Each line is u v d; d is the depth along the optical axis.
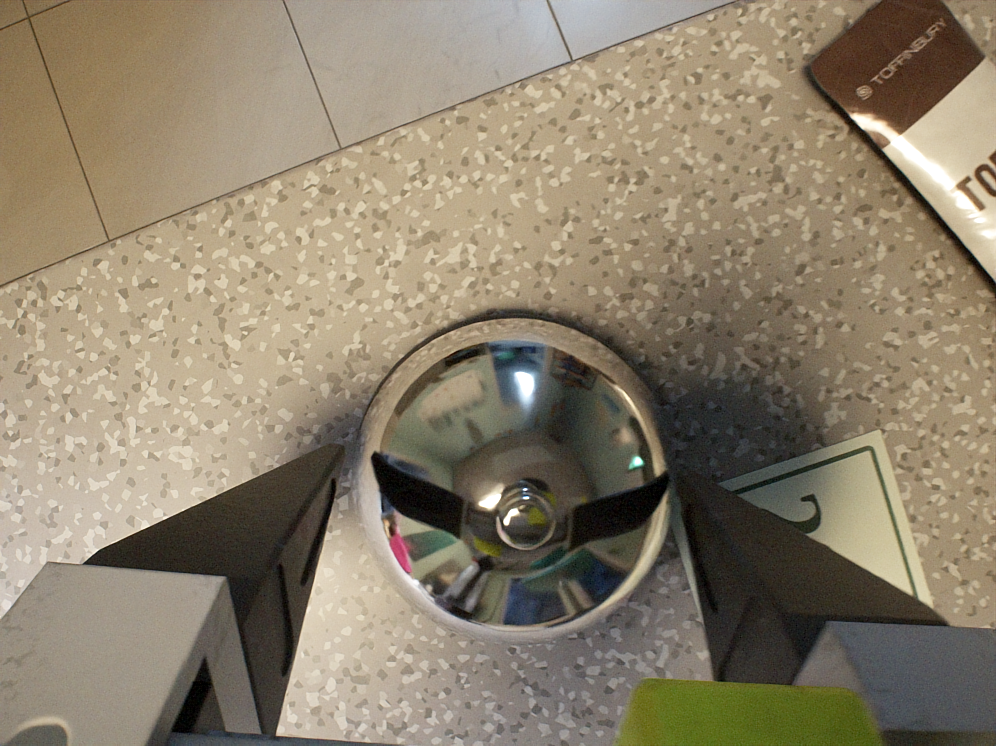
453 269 0.174
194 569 0.088
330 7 1.129
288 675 0.105
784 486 0.174
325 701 0.171
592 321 0.174
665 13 1.142
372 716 0.171
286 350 0.173
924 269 0.177
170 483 0.171
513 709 0.172
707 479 0.137
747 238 0.176
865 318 0.176
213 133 1.121
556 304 0.174
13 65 1.116
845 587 0.097
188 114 1.121
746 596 0.101
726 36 0.177
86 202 1.114
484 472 0.123
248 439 0.172
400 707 0.172
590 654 0.173
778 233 0.176
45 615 0.068
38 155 1.114
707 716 0.055
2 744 0.056
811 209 0.176
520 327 0.146
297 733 0.171
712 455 0.174
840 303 0.176
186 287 0.172
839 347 0.176
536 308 0.174
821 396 0.175
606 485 0.127
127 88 1.119
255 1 1.127
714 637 0.112
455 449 0.126
